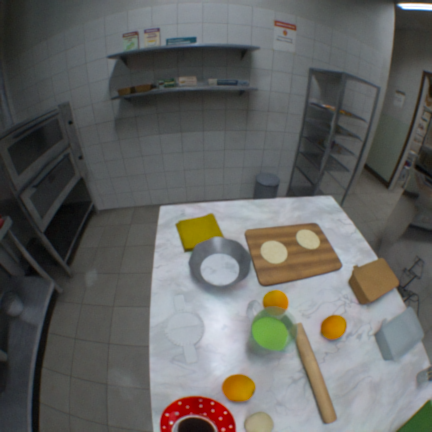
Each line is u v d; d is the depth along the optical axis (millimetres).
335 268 531
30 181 885
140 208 2082
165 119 1540
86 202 1868
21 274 1220
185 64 1240
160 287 505
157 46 943
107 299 1256
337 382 286
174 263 569
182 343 382
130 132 1558
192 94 1426
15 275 1049
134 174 1850
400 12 707
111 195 1964
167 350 374
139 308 1234
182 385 312
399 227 1172
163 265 562
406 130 1949
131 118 1473
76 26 763
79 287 1296
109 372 844
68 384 692
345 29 981
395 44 1396
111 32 912
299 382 306
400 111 1949
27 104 1058
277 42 1149
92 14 737
